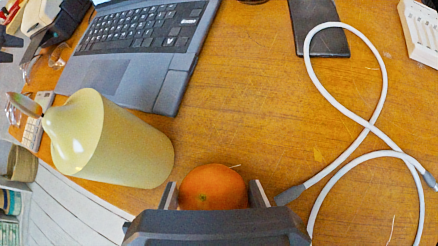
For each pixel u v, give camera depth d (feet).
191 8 1.003
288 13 0.887
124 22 1.143
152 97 0.881
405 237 0.465
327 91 0.727
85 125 0.460
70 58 1.246
